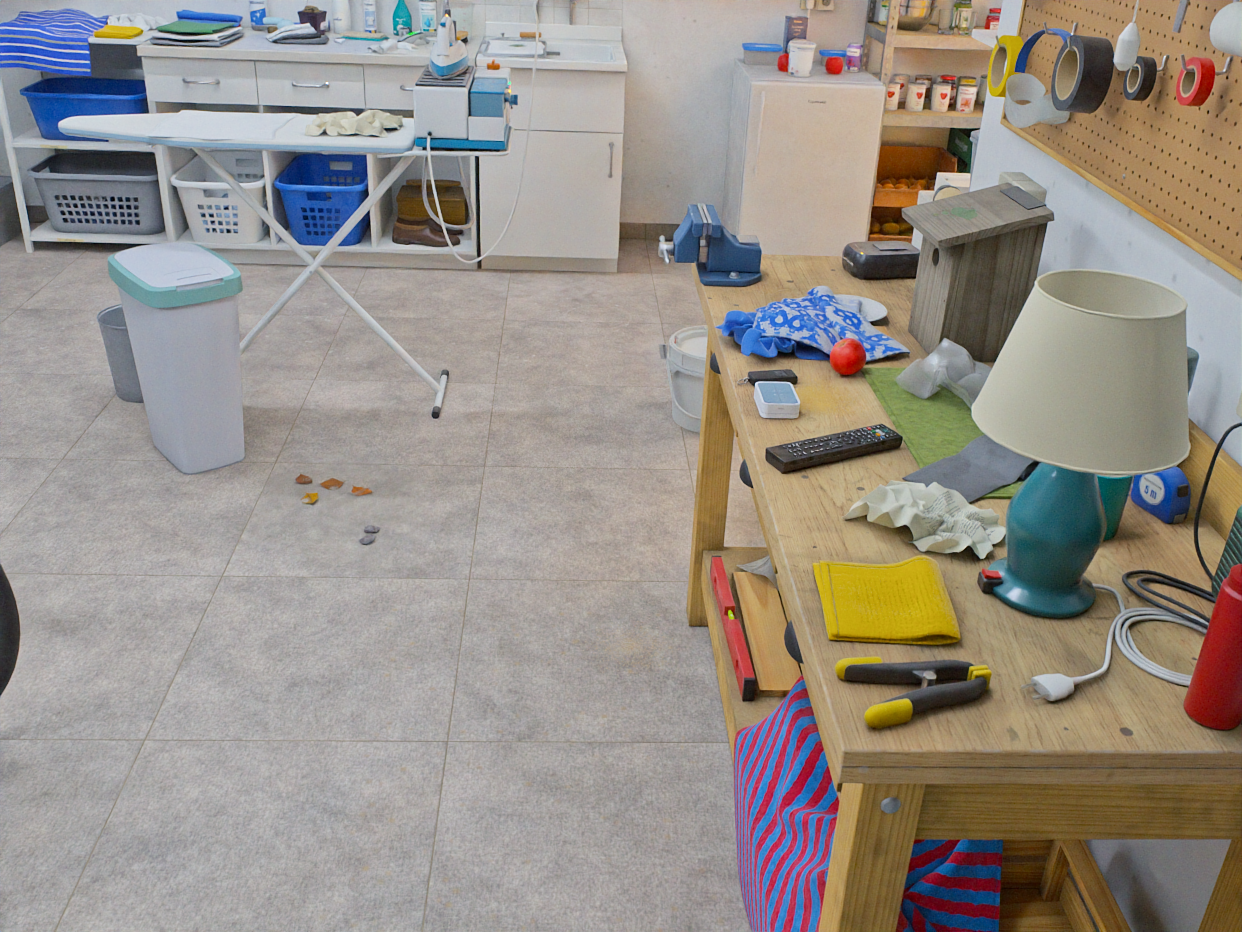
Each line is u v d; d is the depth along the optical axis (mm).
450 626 2856
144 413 3817
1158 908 1772
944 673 1261
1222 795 1303
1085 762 1185
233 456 3524
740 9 5263
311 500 3362
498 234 5095
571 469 3595
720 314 2241
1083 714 1230
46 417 3763
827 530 1543
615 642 2826
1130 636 1349
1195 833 1327
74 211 5163
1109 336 1206
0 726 2478
